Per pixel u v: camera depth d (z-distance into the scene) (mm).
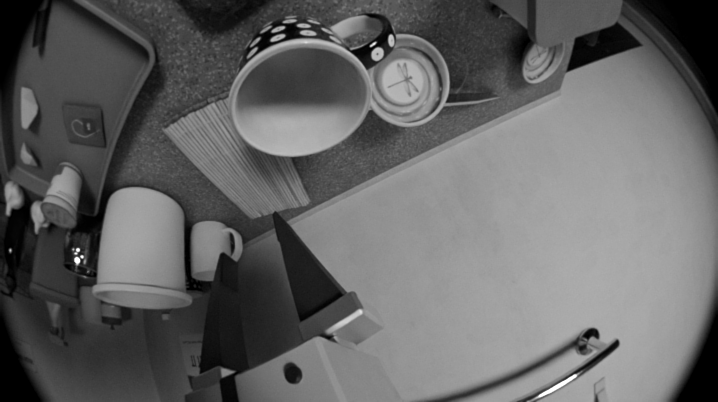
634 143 210
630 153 214
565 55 222
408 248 360
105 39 70
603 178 241
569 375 142
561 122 301
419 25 177
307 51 172
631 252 183
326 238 427
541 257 267
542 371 205
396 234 375
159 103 157
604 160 245
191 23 112
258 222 430
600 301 195
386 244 377
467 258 317
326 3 141
